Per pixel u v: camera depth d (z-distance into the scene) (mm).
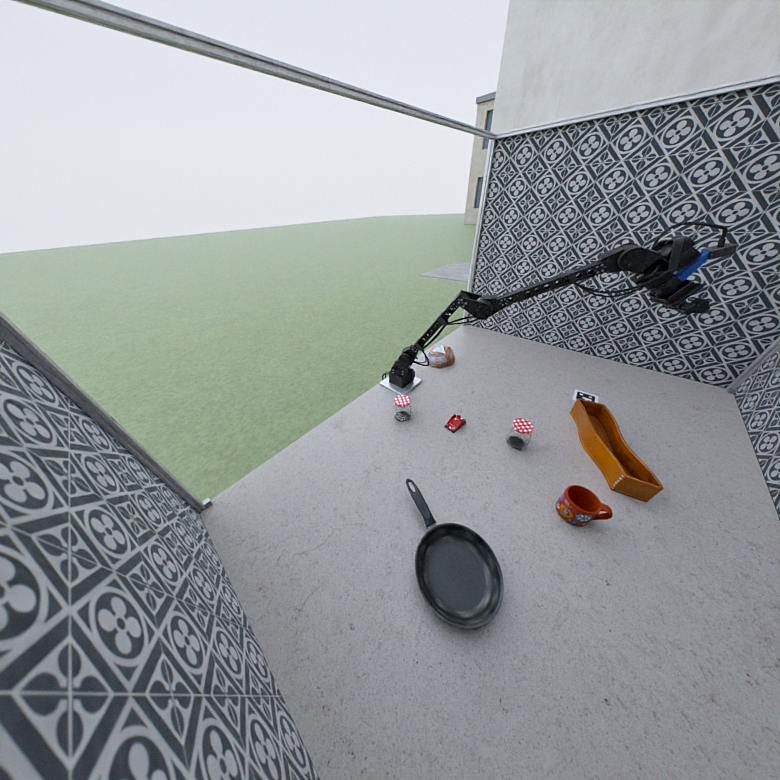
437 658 484
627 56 1565
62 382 448
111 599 251
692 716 416
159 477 625
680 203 930
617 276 1140
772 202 811
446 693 449
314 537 674
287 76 523
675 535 634
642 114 894
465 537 642
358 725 426
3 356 355
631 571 579
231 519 725
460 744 406
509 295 812
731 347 1015
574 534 648
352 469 843
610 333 1257
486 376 1245
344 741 414
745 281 917
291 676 475
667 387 1106
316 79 566
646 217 1000
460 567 598
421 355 1451
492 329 1671
